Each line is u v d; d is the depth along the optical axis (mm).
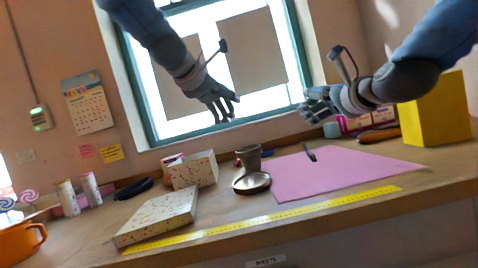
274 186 426
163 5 1013
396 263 286
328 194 323
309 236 270
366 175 354
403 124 464
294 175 462
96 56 915
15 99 952
